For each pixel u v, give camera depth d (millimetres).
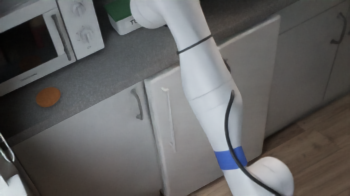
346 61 1827
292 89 1794
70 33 1297
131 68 1304
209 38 703
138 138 1568
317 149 1992
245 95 1609
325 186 1859
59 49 1322
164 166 1711
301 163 1965
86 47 1357
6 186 985
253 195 739
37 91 1351
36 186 1505
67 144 1424
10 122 1284
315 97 1924
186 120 1556
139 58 1327
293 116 1957
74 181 1580
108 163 1594
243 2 1378
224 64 720
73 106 1264
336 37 1672
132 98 1406
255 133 1837
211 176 1933
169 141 1601
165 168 1722
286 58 1624
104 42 1433
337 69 1840
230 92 710
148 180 1797
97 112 1380
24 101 1334
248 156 1954
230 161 740
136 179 1751
